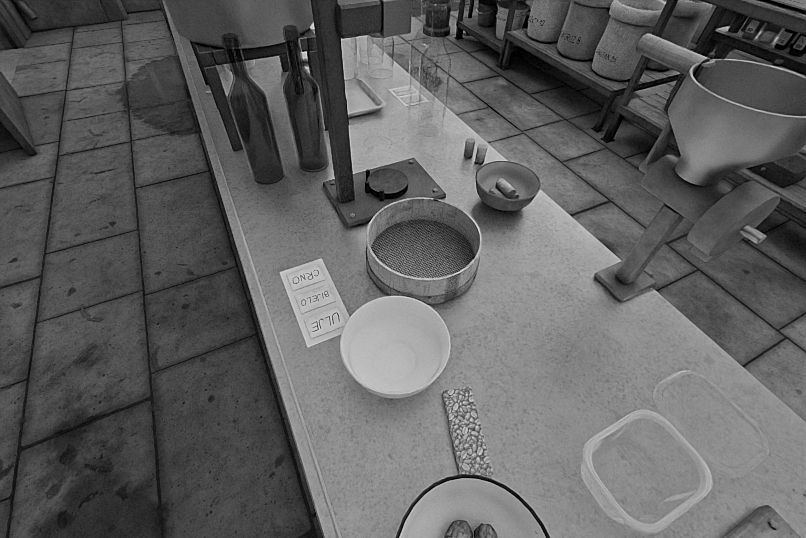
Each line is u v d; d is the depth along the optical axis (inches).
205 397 57.01
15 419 54.33
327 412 21.88
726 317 68.78
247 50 32.84
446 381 23.27
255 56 33.42
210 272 72.45
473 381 23.32
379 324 24.72
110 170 91.93
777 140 16.75
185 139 101.39
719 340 65.65
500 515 18.05
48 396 56.54
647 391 23.19
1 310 65.89
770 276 75.39
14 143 98.13
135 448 52.25
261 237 30.76
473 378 23.44
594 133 108.67
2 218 80.40
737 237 21.18
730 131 17.19
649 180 22.96
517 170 34.50
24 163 92.82
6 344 61.79
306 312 26.18
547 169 96.80
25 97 113.53
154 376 58.92
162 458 51.53
